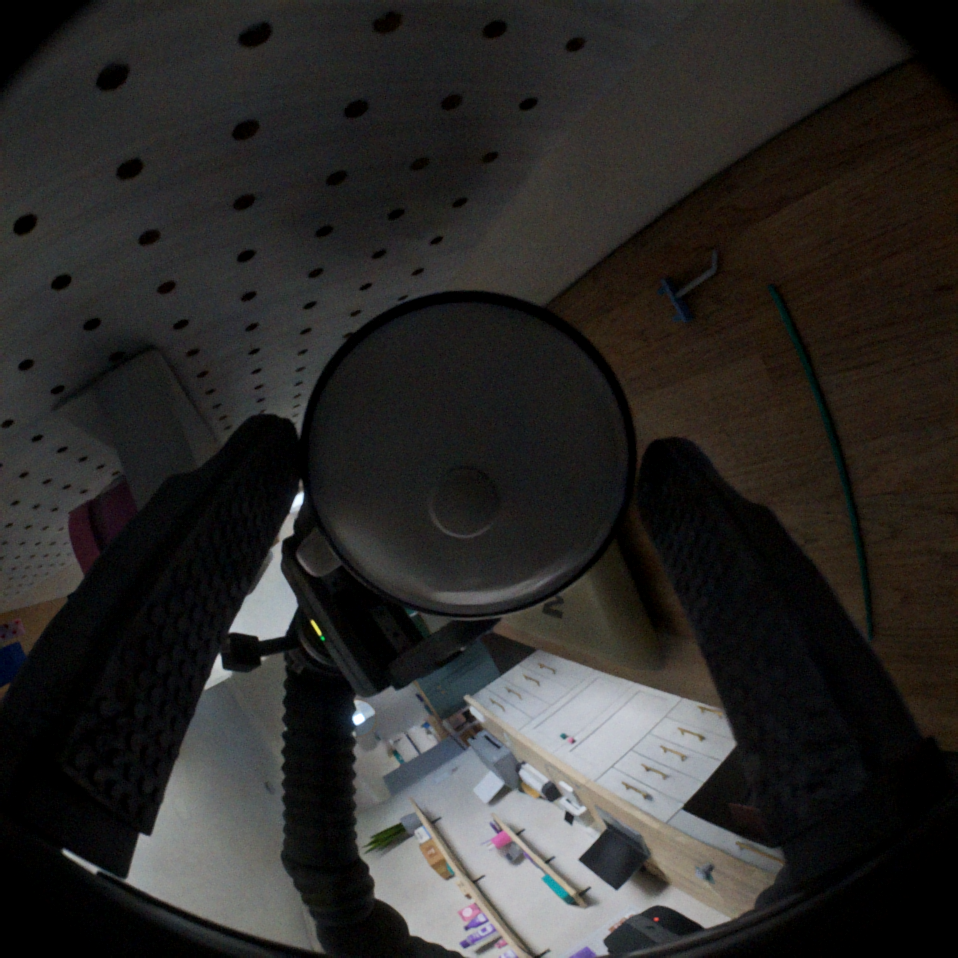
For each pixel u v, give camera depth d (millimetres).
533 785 2136
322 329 200
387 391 98
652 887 1402
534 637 905
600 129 155
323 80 63
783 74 117
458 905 1724
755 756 53
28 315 67
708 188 254
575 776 1714
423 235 157
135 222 70
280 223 106
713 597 77
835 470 268
